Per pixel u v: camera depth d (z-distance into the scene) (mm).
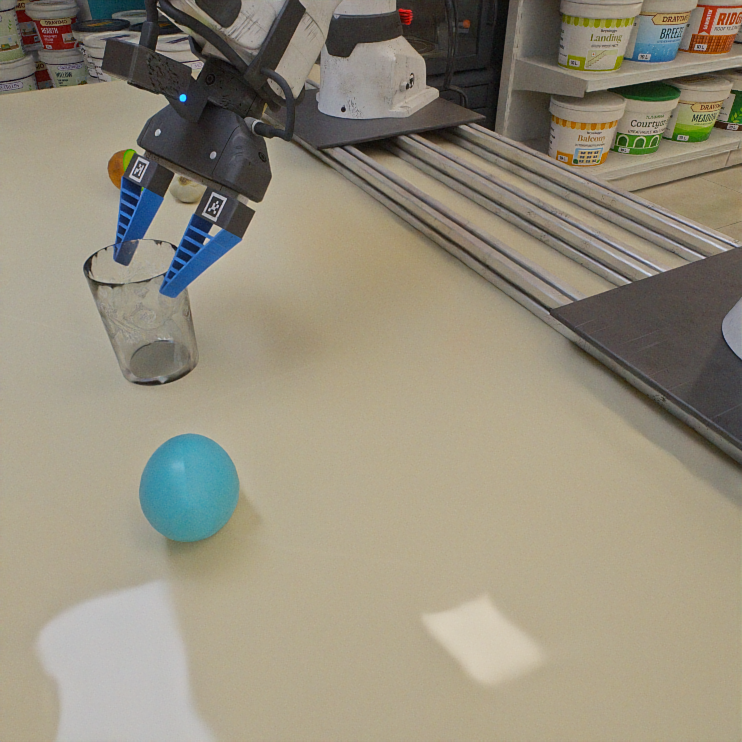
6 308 602
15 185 853
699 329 504
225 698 311
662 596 355
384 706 308
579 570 368
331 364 529
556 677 319
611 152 2741
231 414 479
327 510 405
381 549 381
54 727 301
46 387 506
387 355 539
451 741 295
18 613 348
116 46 403
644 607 349
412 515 401
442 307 600
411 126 937
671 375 457
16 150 968
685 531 390
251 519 399
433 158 853
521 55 2613
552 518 399
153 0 405
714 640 334
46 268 665
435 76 2630
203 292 624
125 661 326
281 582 363
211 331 569
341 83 951
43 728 300
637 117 2592
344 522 397
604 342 490
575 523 396
